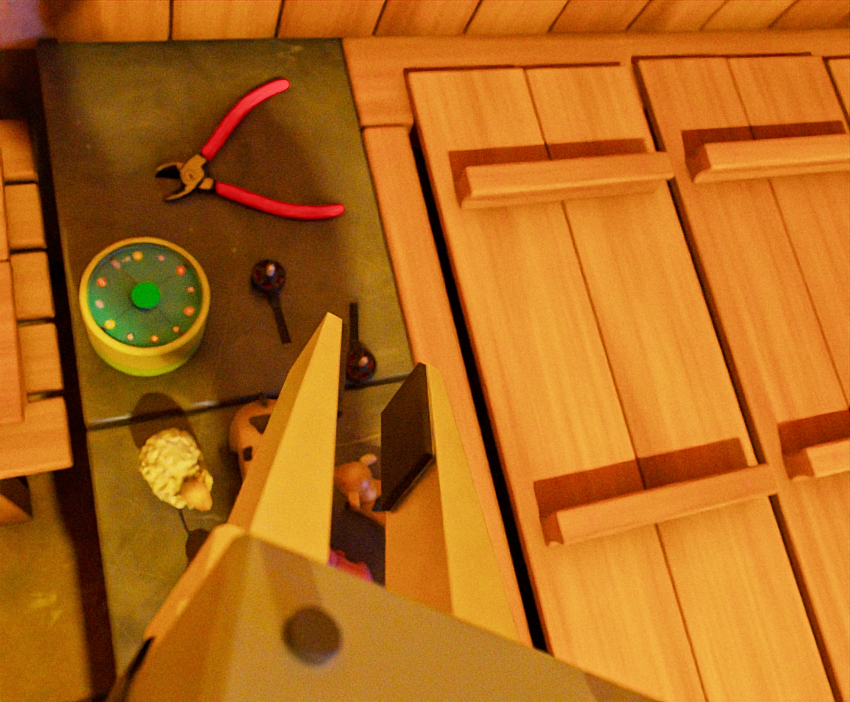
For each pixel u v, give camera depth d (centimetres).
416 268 74.1
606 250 78.4
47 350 73.1
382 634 9.0
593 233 78.6
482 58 82.8
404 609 9.5
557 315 74.9
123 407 63.7
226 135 71.9
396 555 15.8
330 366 16.5
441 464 16.0
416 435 17.1
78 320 64.7
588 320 75.6
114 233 67.5
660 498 68.5
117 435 63.0
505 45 84.1
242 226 70.7
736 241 83.0
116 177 68.9
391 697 8.4
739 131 87.4
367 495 60.4
